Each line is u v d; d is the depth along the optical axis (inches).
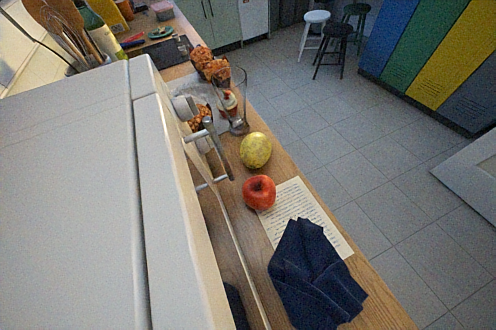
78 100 7.89
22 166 5.94
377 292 10.78
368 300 10.63
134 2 57.79
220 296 4.18
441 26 49.00
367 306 10.49
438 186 48.03
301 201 14.46
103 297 3.54
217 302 3.84
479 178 40.54
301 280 10.54
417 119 61.41
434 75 54.67
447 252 39.80
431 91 56.88
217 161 17.77
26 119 7.53
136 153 5.98
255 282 11.80
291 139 63.21
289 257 12.15
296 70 86.84
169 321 3.26
